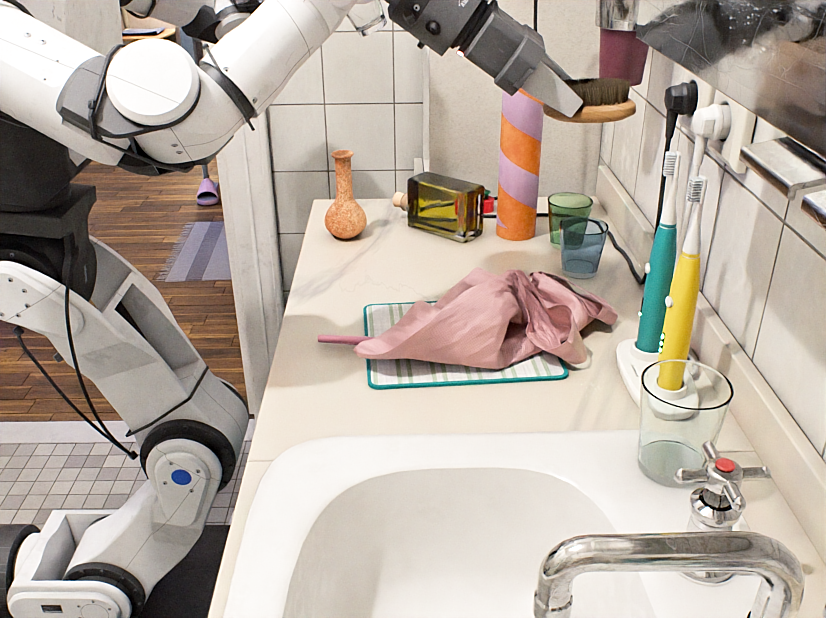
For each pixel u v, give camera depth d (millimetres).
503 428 784
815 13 367
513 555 740
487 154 1381
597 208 1307
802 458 657
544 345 886
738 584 586
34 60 680
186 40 3695
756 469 567
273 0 730
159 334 1199
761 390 743
